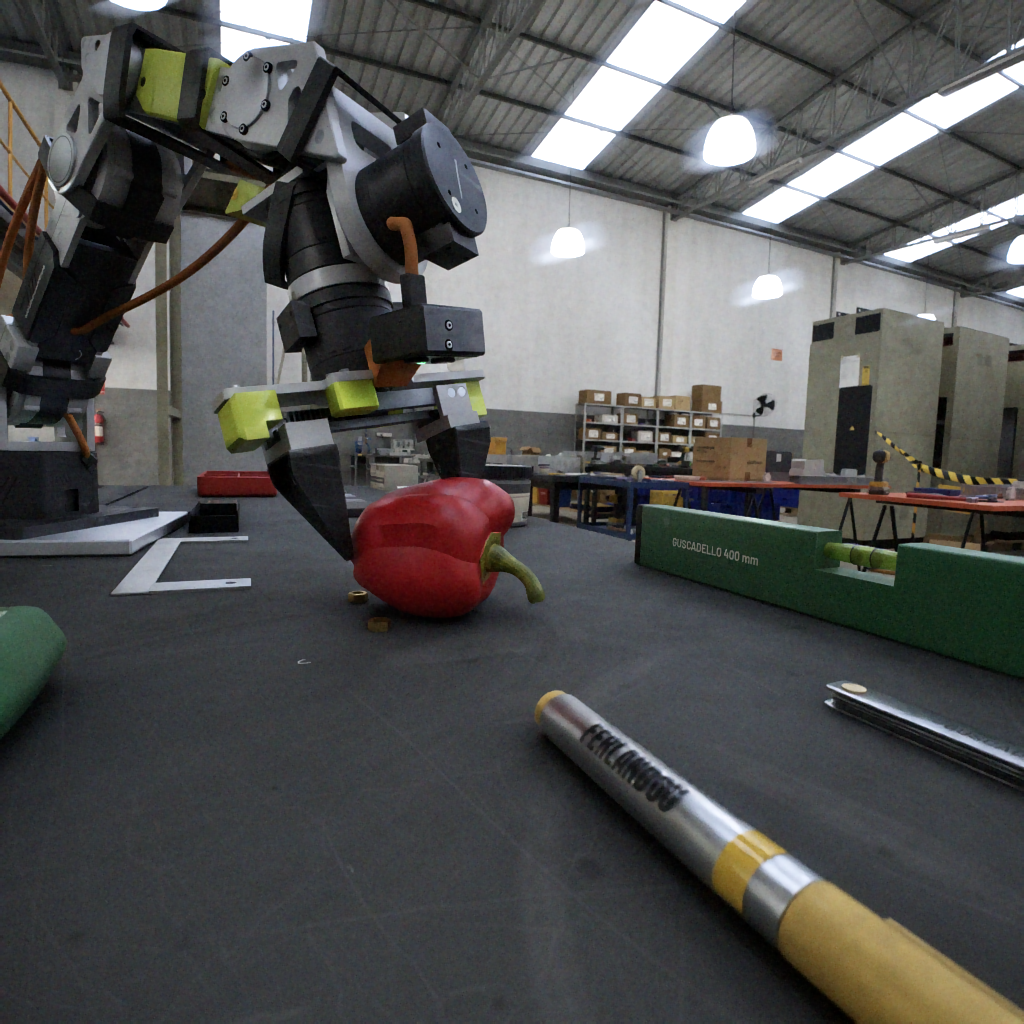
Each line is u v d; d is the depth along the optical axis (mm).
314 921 110
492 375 12656
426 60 9589
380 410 337
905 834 141
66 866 120
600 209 13271
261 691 216
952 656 273
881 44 9085
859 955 89
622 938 109
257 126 308
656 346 14295
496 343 12613
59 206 425
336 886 120
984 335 6174
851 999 87
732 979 100
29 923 105
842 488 4279
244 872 122
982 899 118
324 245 317
